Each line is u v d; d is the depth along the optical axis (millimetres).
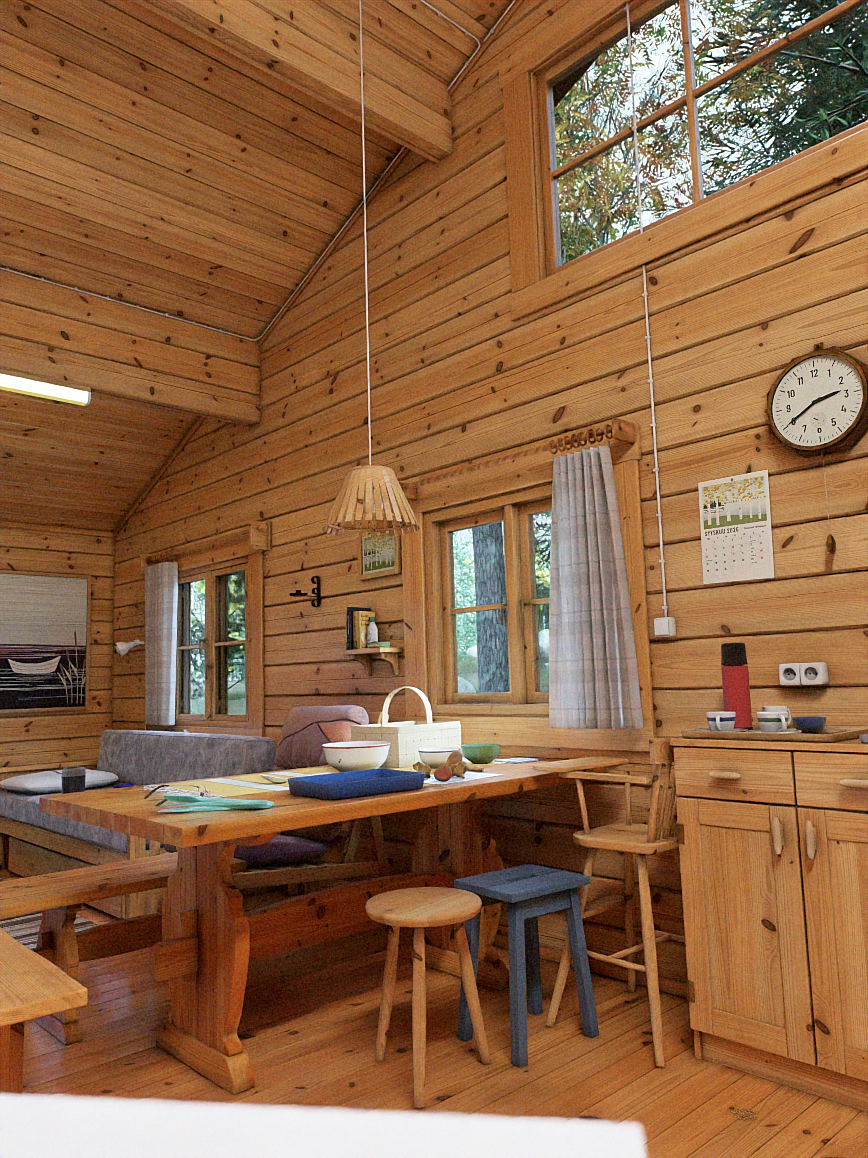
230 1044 2262
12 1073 1805
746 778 2249
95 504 5981
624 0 3172
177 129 3689
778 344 2675
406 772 2579
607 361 3153
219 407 4760
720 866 2292
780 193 2679
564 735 3168
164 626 5416
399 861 3824
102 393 4389
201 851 2411
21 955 2014
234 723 4939
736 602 2725
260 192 4096
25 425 5064
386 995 2355
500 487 3482
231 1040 2274
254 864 3299
